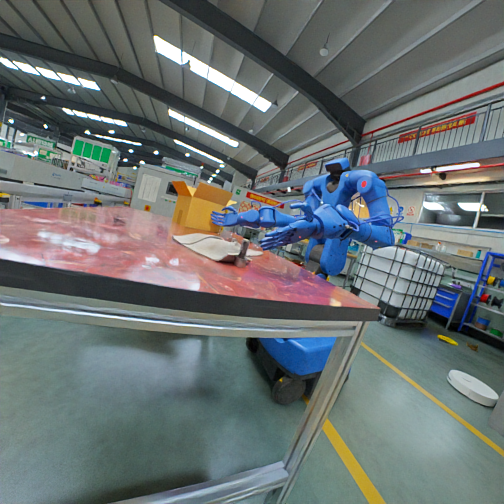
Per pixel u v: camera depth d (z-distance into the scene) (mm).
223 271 401
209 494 396
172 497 374
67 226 376
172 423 725
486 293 3305
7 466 443
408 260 2629
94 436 589
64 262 216
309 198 1281
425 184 4630
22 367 721
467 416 1132
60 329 1001
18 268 184
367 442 837
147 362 1003
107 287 223
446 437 936
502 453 881
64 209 554
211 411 833
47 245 248
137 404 756
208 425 762
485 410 1226
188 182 2394
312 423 459
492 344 3033
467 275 3656
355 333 430
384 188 874
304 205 511
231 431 762
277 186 12744
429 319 3761
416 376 1520
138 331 1230
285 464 499
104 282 221
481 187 3675
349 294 501
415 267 2587
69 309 223
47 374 735
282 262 749
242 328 318
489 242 3412
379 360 1674
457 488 679
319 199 1185
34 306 205
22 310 199
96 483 477
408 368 1629
